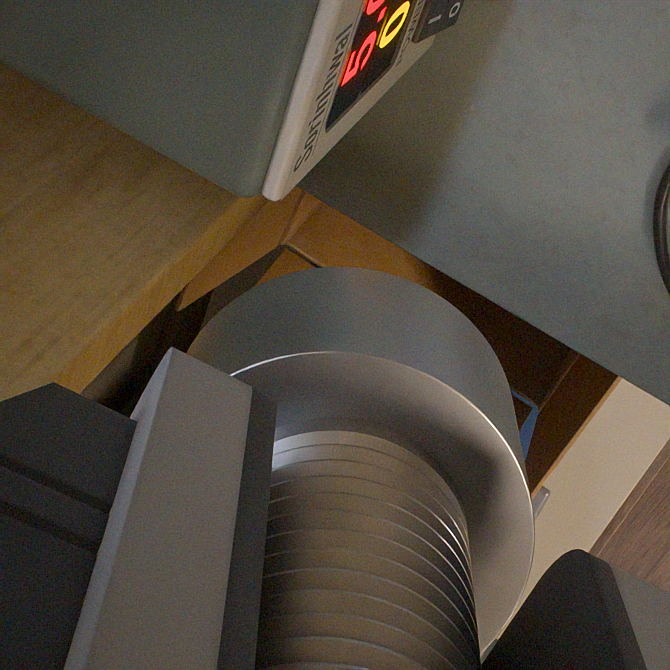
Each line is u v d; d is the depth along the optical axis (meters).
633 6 0.364
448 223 0.425
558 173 0.401
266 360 0.101
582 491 1.289
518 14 0.377
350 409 0.103
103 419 0.079
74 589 0.064
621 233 0.405
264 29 0.287
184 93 0.304
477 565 0.109
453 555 0.095
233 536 0.067
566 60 0.380
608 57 0.375
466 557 0.101
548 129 0.394
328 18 0.284
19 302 0.339
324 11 0.283
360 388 0.102
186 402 0.076
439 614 0.085
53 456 0.073
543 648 0.089
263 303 0.114
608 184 0.397
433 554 0.092
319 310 0.109
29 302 0.340
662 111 0.378
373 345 0.103
